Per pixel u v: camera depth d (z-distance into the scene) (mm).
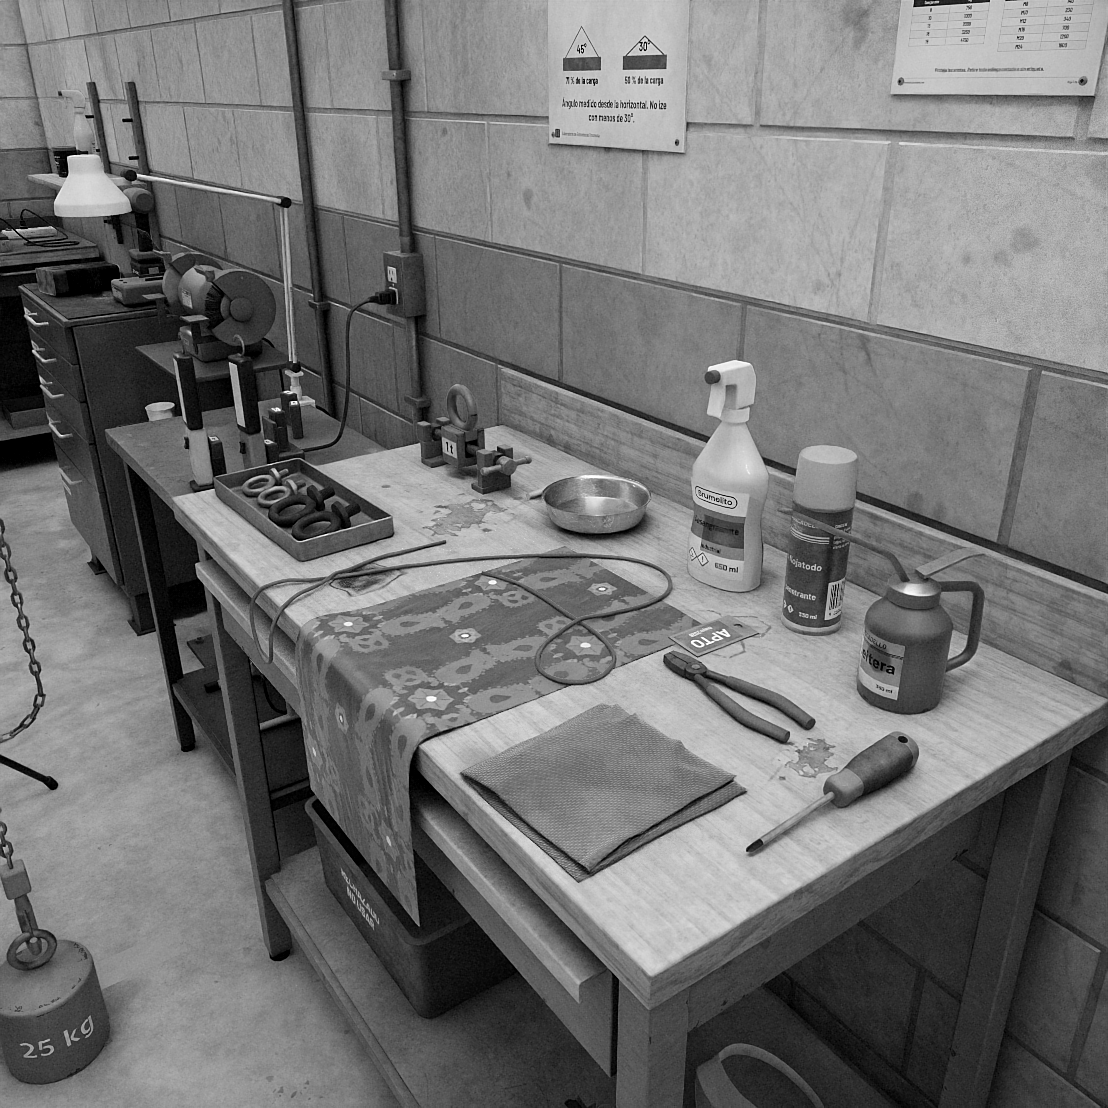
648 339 1477
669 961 720
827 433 1246
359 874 1557
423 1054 1466
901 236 1094
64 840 2188
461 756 939
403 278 1949
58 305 2753
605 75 1406
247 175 2599
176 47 2794
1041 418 1016
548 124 1548
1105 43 882
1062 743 979
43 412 4246
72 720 2599
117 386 2714
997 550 1097
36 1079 1650
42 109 4333
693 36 1264
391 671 1064
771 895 776
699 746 949
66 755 2464
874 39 1063
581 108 1465
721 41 1230
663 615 1177
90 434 2735
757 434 1344
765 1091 1406
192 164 2926
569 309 1616
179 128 2941
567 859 812
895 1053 1423
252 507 1412
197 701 2306
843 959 1464
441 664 1085
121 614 3112
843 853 817
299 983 1835
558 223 1583
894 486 1184
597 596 1222
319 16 2063
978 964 1173
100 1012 1704
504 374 1783
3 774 2400
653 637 1131
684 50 1276
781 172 1205
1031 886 1111
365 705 1031
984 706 1003
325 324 2407
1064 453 1005
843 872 816
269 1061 1690
